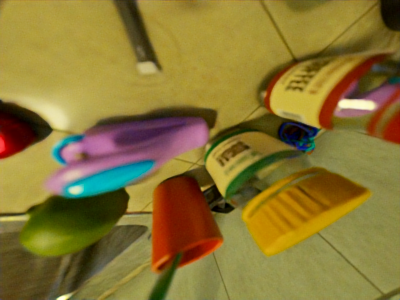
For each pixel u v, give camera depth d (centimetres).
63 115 9.3
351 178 18.0
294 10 10.5
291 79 10.1
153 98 10.6
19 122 8.7
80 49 7.7
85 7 6.9
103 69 8.6
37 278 26.8
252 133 13.1
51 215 8.2
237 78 12.1
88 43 7.7
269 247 6.9
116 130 9.1
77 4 6.8
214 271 22.1
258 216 7.7
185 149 10.1
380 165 17.0
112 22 7.6
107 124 10.4
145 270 31.5
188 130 9.7
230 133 13.7
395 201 14.7
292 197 7.1
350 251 14.7
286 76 10.6
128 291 31.2
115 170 6.2
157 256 9.9
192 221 11.4
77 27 7.2
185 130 9.5
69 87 8.5
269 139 12.0
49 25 6.9
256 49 11.2
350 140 20.5
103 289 29.7
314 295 14.6
